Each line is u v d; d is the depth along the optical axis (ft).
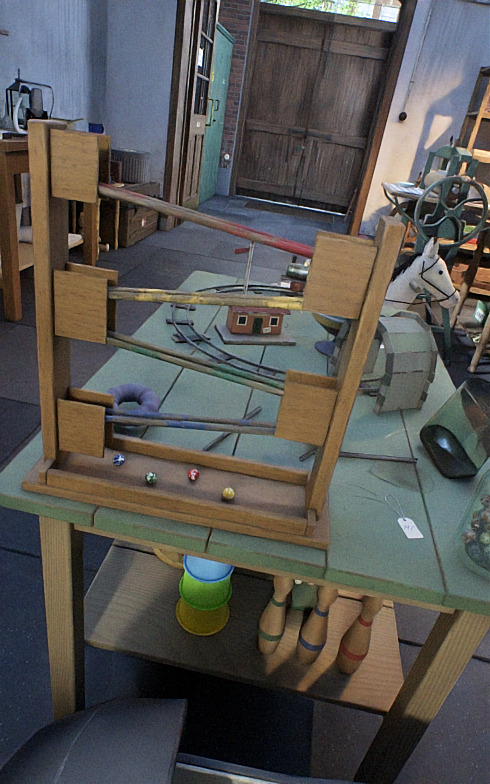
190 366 1.810
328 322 3.475
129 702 1.688
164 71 13.766
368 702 2.796
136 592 3.206
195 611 2.941
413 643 4.006
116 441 2.231
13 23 9.658
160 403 2.749
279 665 2.913
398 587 1.878
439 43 12.569
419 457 2.655
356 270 1.566
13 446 5.408
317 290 1.610
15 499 1.968
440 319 11.875
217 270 12.678
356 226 14.862
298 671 2.898
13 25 9.671
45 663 3.417
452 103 13.115
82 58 12.514
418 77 12.965
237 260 13.872
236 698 3.407
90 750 1.446
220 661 2.881
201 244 14.919
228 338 3.600
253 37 21.758
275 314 3.720
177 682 3.441
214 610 2.944
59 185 1.548
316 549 1.961
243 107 23.074
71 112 12.549
